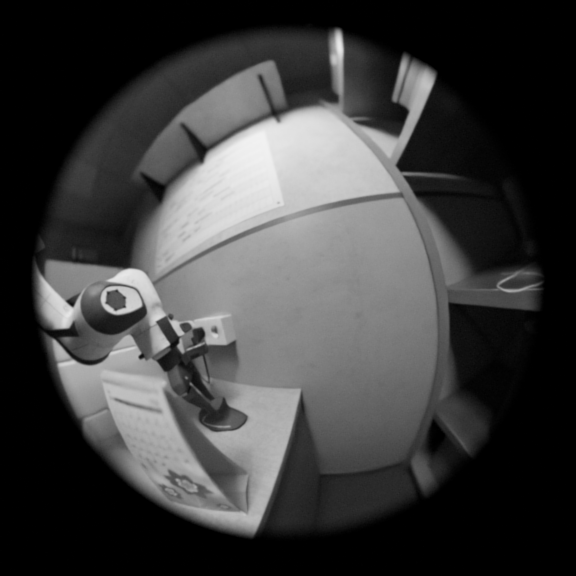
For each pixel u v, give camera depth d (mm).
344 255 281
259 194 352
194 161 526
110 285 79
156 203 641
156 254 533
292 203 322
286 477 82
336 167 293
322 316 287
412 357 216
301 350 295
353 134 277
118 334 78
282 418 190
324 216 297
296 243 313
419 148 127
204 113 270
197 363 395
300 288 305
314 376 282
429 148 113
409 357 219
